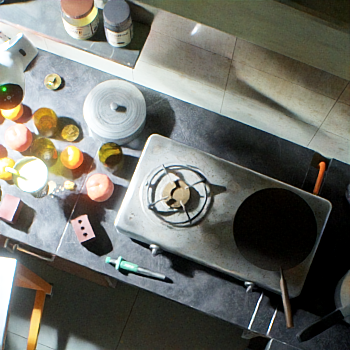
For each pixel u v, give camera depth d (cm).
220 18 48.7
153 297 280.7
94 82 199.5
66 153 193.8
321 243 197.8
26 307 279.8
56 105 199.0
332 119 174.8
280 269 182.6
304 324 196.5
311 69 153.3
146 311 280.3
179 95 197.9
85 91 199.3
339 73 50.0
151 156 189.2
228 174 189.2
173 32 160.8
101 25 161.0
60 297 280.2
